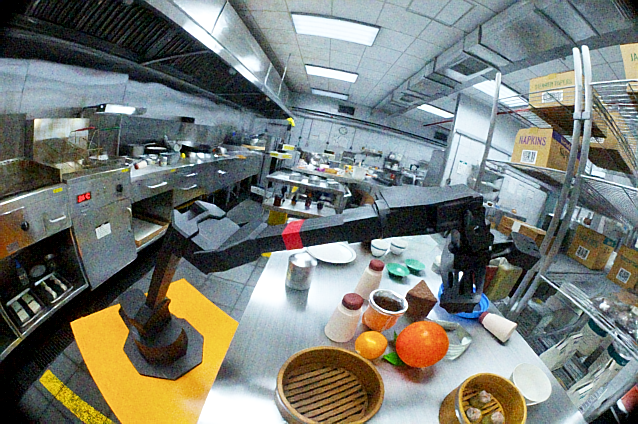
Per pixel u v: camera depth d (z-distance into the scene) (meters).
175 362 0.326
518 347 0.346
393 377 0.295
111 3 0.543
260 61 3.347
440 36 1.999
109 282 1.101
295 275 0.508
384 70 3.801
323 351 0.293
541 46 0.980
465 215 0.202
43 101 0.571
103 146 1.328
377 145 7.974
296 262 0.505
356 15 2.046
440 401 0.233
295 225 0.248
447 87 3.036
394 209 0.218
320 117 7.689
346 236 0.224
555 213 0.426
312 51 3.525
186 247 0.216
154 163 1.541
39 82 0.458
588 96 0.272
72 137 0.809
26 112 0.450
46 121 0.557
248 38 2.534
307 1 1.854
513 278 0.850
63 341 0.475
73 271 0.718
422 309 0.479
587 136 0.306
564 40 0.704
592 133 0.470
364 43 2.756
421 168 8.200
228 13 1.748
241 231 0.251
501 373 0.274
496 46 1.388
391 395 0.255
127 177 1.044
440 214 0.209
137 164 1.264
